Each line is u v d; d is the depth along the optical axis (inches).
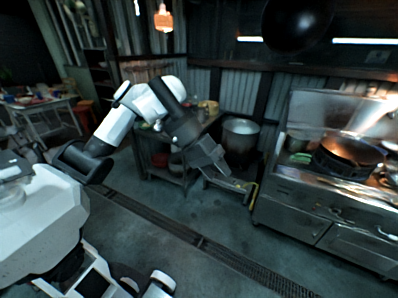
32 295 47.00
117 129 22.54
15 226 14.21
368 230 44.48
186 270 53.33
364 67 126.94
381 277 51.71
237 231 65.08
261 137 97.44
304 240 55.77
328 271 54.31
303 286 50.66
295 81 76.17
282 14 53.79
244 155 70.40
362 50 123.04
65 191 17.52
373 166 46.93
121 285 29.76
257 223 65.60
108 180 86.85
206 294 48.35
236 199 78.66
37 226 15.27
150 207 73.34
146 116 14.23
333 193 42.47
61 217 16.90
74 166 21.64
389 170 50.44
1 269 13.50
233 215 71.18
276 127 91.00
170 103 13.26
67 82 143.04
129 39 210.04
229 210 73.28
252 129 66.53
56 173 18.86
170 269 53.44
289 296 51.28
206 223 67.60
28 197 15.93
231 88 91.24
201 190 82.85
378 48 118.99
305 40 53.08
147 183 85.85
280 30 55.52
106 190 85.55
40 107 99.25
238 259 56.62
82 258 26.33
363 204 40.37
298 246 60.87
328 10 48.09
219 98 97.49
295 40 54.71
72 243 20.86
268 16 53.21
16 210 14.84
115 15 52.93
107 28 50.32
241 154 69.92
